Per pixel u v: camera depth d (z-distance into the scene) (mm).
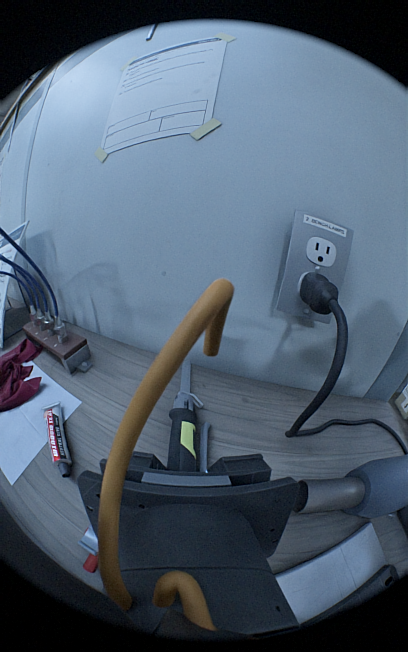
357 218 146
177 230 220
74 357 243
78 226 247
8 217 279
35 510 51
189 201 197
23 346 239
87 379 239
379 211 127
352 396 264
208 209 198
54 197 222
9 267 211
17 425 120
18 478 67
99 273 283
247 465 81
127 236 239
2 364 156
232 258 222
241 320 258
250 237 203
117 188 201
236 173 165
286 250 199
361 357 228
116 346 328
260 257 212
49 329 241
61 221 248
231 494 51
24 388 161
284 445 187
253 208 184
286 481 57
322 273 159
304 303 179
